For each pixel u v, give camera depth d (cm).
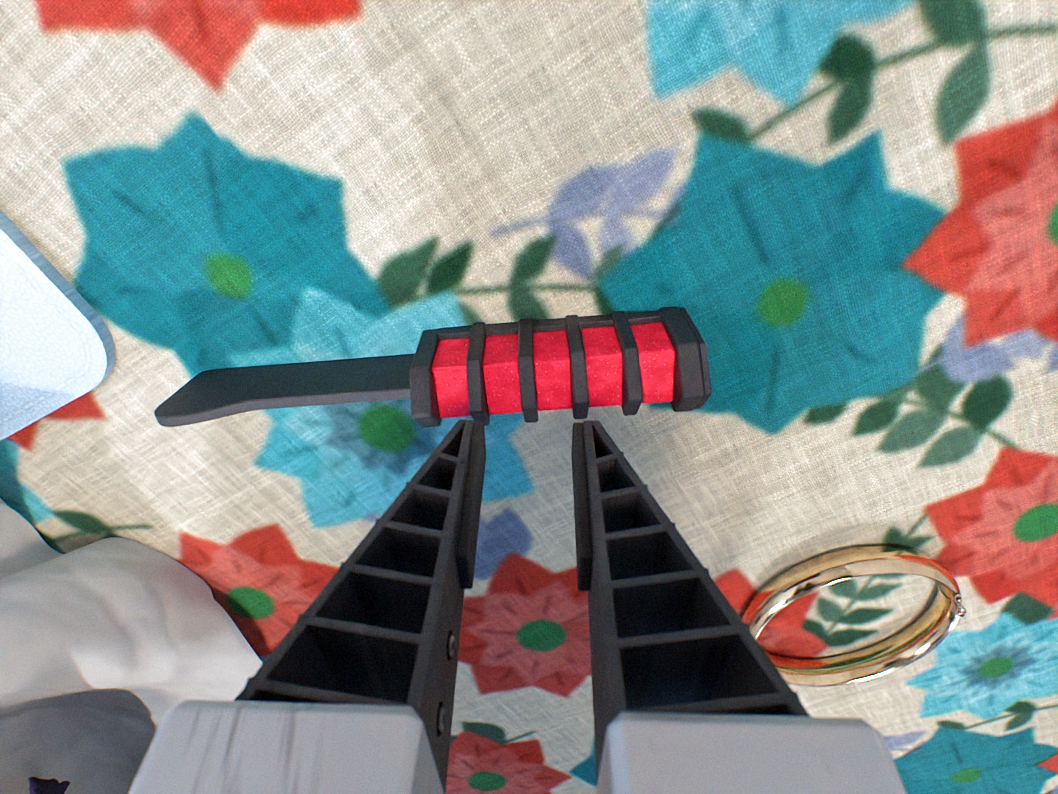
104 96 12.0
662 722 6.2
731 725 6.1
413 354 14.8
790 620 20.1
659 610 8.7
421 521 10.6
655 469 16.8
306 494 17.4
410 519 10.2
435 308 14.3
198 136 12.4
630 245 13.5
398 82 11.8
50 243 13.6
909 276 13.8
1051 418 15.8
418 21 11.3
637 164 12.6
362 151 12.5
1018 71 11.6
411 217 13.2
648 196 12.9
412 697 6.9
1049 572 18.8
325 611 8.2
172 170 12.7
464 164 12.6
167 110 12.1
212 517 17.9
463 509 10.2
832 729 6.1
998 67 11.5
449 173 12.7
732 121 12.1
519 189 12.8
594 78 11.7
